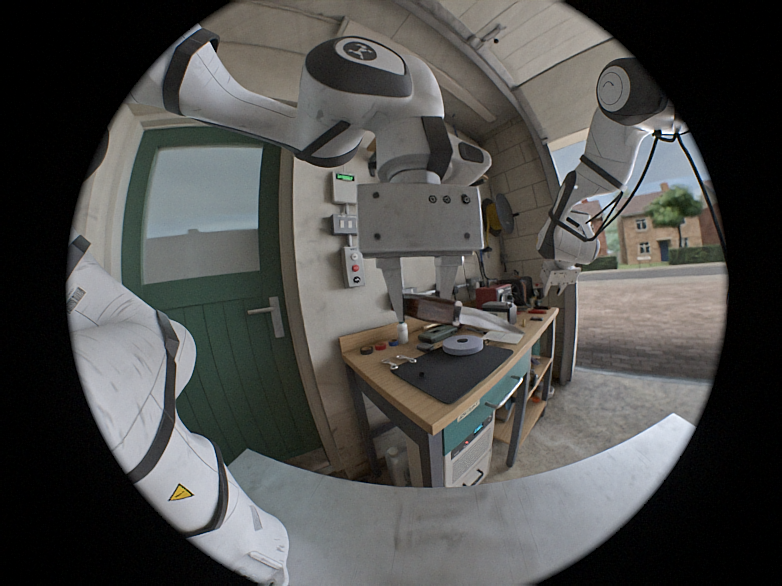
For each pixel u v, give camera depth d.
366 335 0.800
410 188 0.171
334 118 0.147
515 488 0.198
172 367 0.109
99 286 0.067
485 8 0.335
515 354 0.514
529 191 1.364
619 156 0.181
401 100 0.142
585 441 0.623
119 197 0.301
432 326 0.933
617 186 0.219
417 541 0.143
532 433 0.846
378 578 0.089
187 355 0.150
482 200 1.484
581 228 0.376
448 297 0.207
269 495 0.205
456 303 0.172
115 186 0.273
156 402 0.071
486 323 0.149
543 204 1.289
